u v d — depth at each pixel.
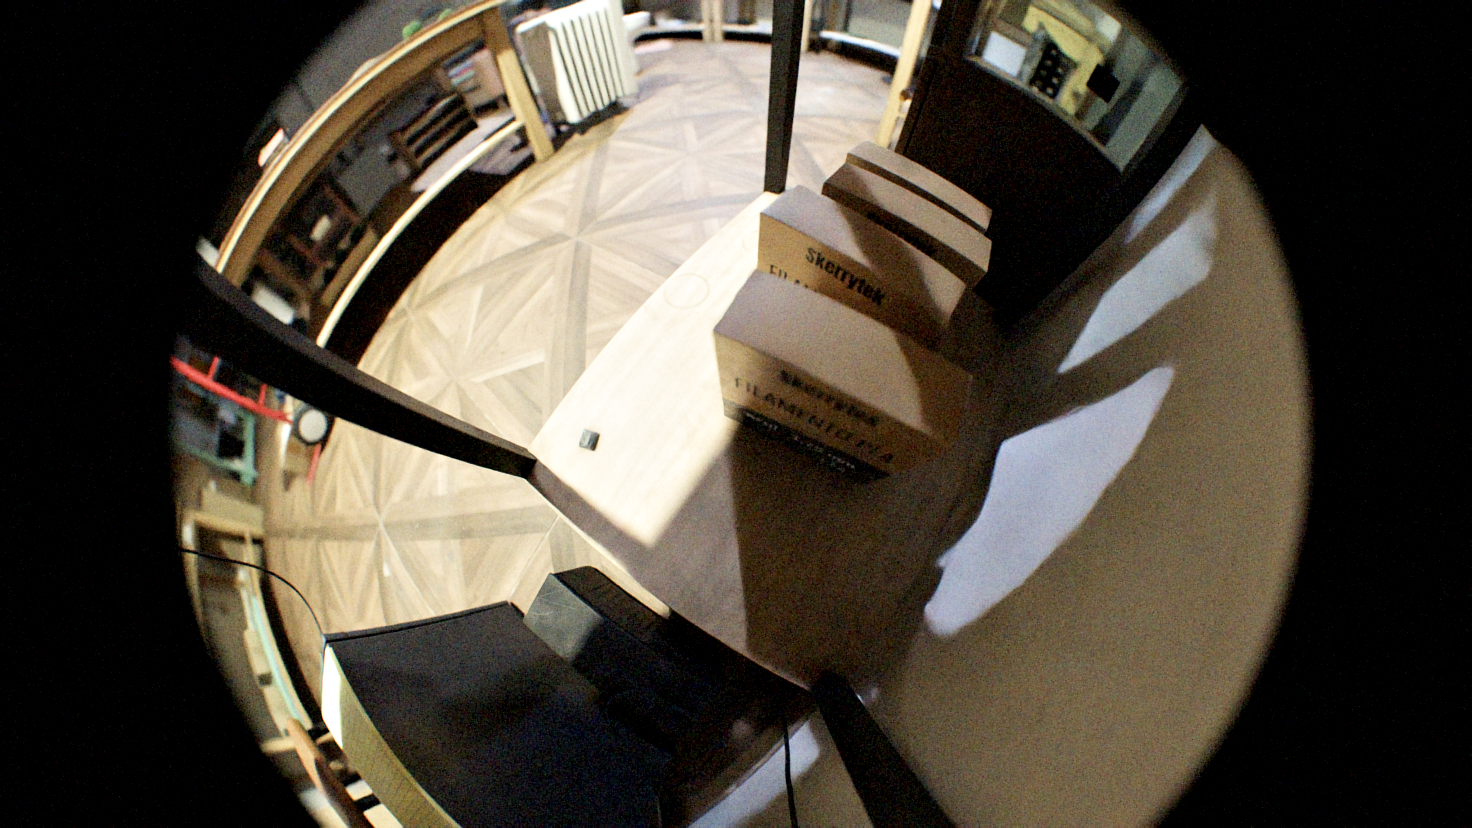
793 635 0.362
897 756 0.168
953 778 0.126
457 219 0.810
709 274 0.499
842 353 0.232
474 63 0.701
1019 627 0.193
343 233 1.096
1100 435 0.202
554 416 0.438
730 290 0.490
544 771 0.205
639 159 0.823
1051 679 0.124
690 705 0.338
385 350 0.657
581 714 0.351
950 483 0.410
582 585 0.417
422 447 0.225
